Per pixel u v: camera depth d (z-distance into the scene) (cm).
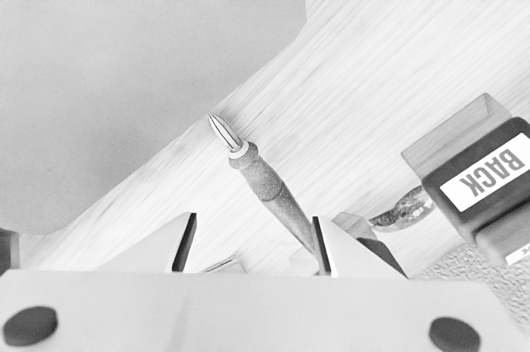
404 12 16.4
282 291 6.3
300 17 10.6
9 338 5.2
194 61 10.3
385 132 22.0
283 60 15.8
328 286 6.5
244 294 6.2
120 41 9.2
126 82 10.0
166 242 12.0
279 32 10.6
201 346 5.3
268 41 10.7
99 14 8.6
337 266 11.0
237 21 9.9
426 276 43.2
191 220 13.6
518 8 18.8
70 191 11.9
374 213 28.8
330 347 5.3
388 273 10.8
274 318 5.8
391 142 22.9
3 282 6.4
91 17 8.6
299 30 10.9
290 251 28.2
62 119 10.1
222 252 24.8
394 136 22.6
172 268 11.3
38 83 9.2
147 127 11.2
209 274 6.7
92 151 11.1
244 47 10.5
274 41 10.8
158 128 11.4
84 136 10.7
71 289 6.3
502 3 18.2
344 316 5.9
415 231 34.3
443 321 5.6
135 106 10.6
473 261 41.0
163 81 10.4
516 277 38.5
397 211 29.1
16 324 5.3
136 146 11.6
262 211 23.1
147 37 9.4
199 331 5.5
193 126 16.5
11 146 10.1
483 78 21.8
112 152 11.4
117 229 19.4
